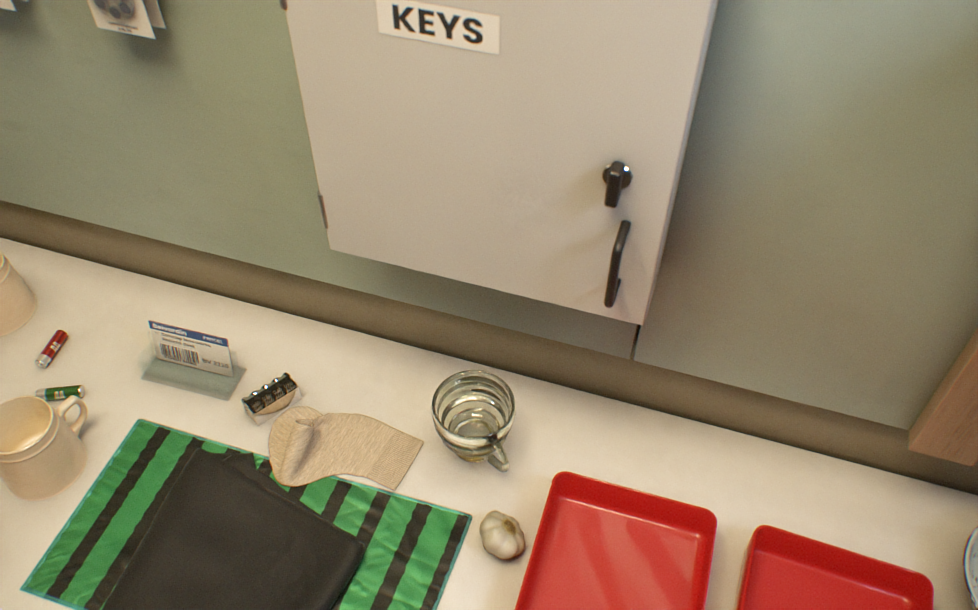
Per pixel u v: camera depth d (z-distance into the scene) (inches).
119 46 32.93
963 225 27.00
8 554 35.36
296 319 43.37
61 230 45.08
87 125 36.90
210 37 31.17
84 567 34.95
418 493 37.13
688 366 35.88
